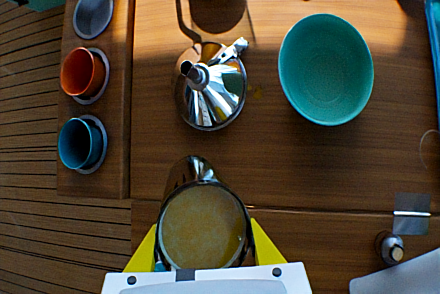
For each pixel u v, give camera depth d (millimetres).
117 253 1499
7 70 1651
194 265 296
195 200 281
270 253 262
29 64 1600
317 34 512
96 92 632
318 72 531
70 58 606
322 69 529
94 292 1548
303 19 471
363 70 483
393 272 452
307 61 534
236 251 296
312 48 528
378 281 472
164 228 285
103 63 632
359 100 486
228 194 281
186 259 294
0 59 1667
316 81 533
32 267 1657
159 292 122
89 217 1531
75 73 638
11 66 1641
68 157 628
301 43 522
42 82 1577
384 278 464
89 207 1528
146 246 280
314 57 531
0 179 1696
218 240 292
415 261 423
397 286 443
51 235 1604
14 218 1677
